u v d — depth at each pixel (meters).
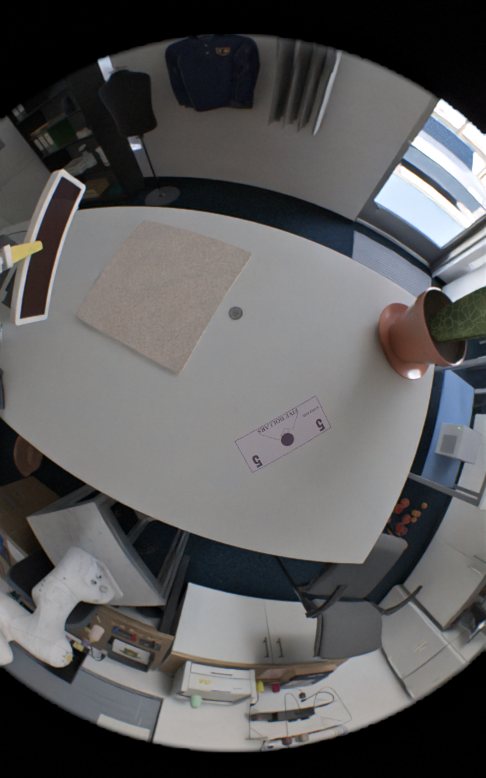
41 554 0.573
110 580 0.416
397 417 0.336
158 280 0.343
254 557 1.249
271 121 0.439
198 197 1.349
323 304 0.344
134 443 0.337
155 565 1.246
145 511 0.332
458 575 0.617
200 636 0.708
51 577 0.280
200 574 1.244
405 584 1.087
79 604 0.445
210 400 0.339
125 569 0.427
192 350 0.338
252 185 1.285
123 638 0.508
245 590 1.236
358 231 1.333
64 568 0.334
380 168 0.668
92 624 0.510
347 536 0.328
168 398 0.339
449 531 0.991
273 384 0.339
